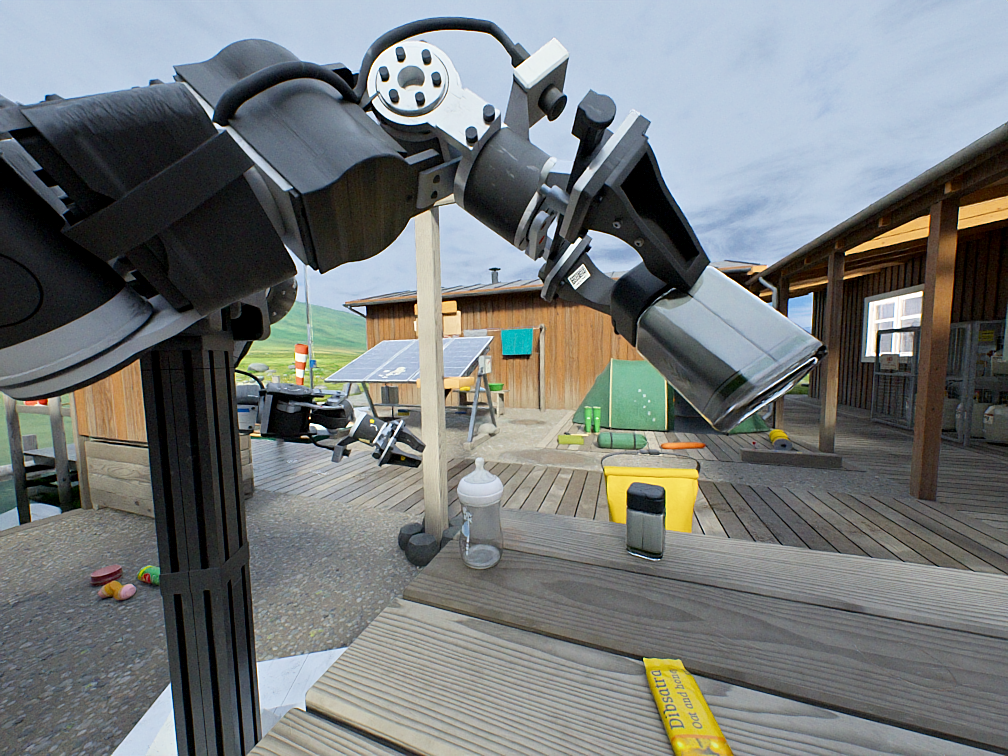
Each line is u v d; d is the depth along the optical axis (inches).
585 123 5.54
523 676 13.02
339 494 105.41
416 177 7.71
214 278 5.94
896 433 171.55
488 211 8.42
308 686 23.78
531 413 252.55
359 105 7.74
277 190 6.00
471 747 10.68
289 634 51.80
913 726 11.30
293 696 23.09
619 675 13.00
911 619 15.67
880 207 100.58
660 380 186.44
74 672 46.01
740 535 77.65
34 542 80.07
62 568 69.63
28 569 69.48
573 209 6.40
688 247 7.03
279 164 5.89
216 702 16.45
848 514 86.82
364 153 6.26
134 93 4.65
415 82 8.00
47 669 46.43
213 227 5.62
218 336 16.13
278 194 6.08
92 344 5.22
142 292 13.06
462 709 11.84
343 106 7.23
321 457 146.20
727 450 145.81
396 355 187.81
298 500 101.68
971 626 15.08
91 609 57.81
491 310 279.61
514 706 11.91
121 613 56.76
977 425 155.84
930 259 92.22
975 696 11.98
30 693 43.16
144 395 14.75
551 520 25.43
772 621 15.49
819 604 16.76
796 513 88.28
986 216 131.58
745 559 20.20
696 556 20.58
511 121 8.55
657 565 19.76
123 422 87.95
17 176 4.67
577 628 15.28
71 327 5.00
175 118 4.83
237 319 18.75
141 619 55.35
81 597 60.72
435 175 7.99
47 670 46.38
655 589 17.74
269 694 23.25
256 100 6.28
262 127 6.09
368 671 13.34
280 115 6.29
